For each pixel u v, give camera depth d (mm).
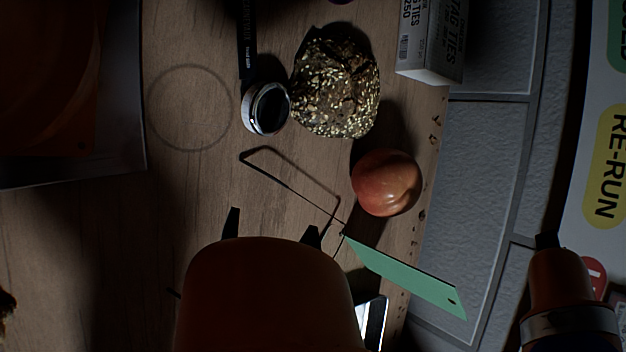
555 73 355
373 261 371
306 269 113
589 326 169
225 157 258
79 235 191
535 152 383
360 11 314
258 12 243
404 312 523
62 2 99
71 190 182
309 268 114
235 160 265
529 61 382
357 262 406
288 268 108
